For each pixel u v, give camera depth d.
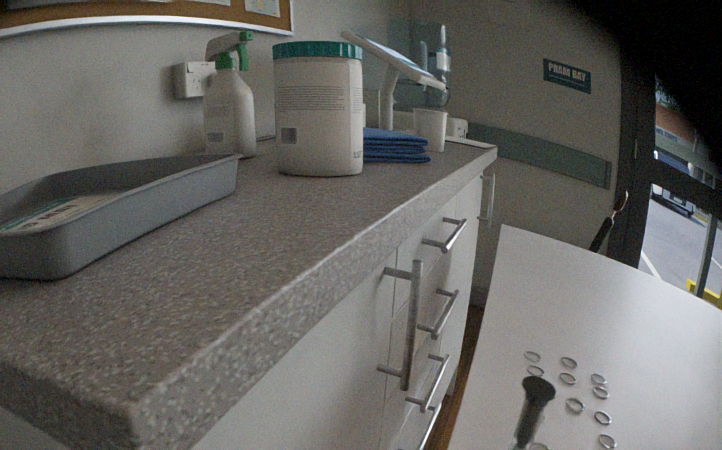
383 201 0.384
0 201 0.459
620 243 1.607
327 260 0.270
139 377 0.176
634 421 0.374
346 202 0.378
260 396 0.332
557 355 0.468
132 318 0.216
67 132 0.531
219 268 0.259
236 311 0.215
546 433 0.369
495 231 1.973
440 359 0.911
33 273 0.271
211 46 0.531
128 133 0.633
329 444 0.501
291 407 0.385
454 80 1.606
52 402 0.189
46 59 0.429
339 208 0.360
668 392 0.411
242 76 0.807
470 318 2.134
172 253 0.287
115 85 0.561
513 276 0.646
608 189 1.494
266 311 0.225
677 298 0.660
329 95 0.414
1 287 0.280
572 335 0.505
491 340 0.490
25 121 0.458
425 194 0.439
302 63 0.392
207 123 0.608
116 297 0.238
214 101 0.572
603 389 0.413
